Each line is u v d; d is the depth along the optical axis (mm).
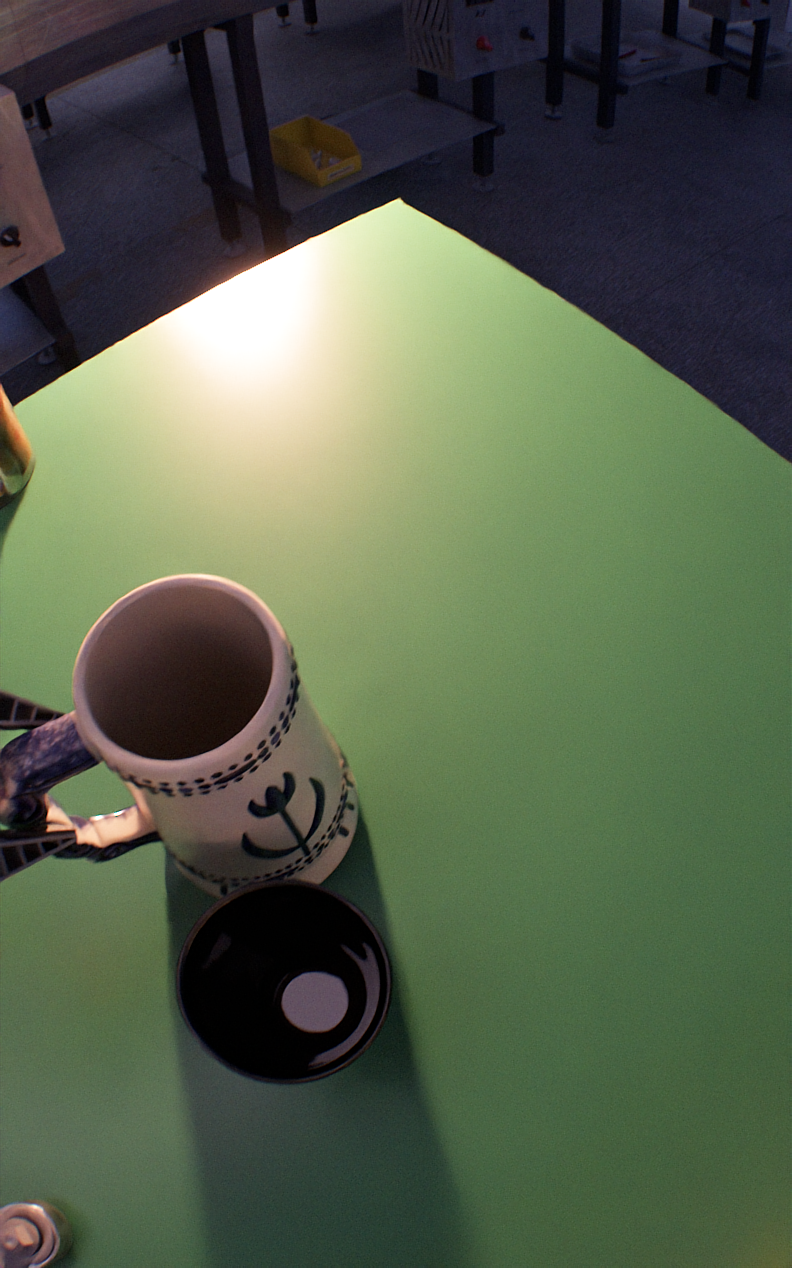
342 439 579
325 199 2137
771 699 456
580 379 598
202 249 2049
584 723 459
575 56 2194
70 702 485
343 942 352
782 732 445
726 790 431
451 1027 377
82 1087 363
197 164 2316
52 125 2545
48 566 539
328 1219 323
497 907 409
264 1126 353
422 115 1946
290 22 3057
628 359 607
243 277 687
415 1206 325
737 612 488
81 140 2531
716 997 371
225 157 1777
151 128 2510
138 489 568
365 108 1989
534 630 492
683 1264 289
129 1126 352
